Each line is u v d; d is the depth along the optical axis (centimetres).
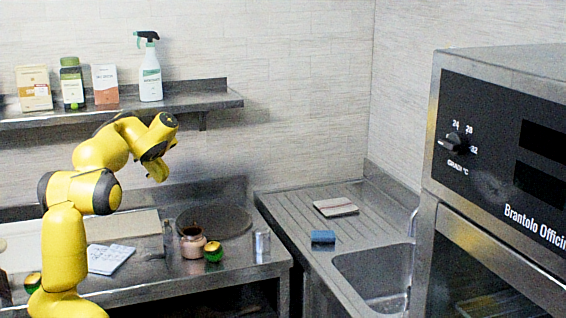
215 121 247.3
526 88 66.4
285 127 259.9
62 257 131.7
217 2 230.1
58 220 130.5
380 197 259.5
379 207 249.0
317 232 219.4
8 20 205.9
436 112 84.8
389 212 244.0
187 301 244.8
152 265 202.1
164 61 230.9
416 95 231.4
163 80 233.4
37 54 213.4
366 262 215.2
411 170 242.3
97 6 214.9
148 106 209.4
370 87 268.1
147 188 245.3
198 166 251.8
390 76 249.6
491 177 74.3
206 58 236.4
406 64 235.7
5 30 206.7
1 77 211.7
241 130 253.0
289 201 255.6
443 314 99.3
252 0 234.7
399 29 237.5
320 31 249.7
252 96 249.2
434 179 87.3
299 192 265.5
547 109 63.6
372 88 266.8
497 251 75.2
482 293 101.0
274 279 256.9
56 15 211.0
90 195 135.4
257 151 259.2
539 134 65.1
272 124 257.2
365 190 267.5
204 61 236.6
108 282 191.2
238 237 222.6
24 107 201.6
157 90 216.4
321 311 202.9
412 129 237.6
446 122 82.5
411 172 242.5
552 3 157.9
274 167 265.1
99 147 143.2
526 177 68.0
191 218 236.4
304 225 232.5
